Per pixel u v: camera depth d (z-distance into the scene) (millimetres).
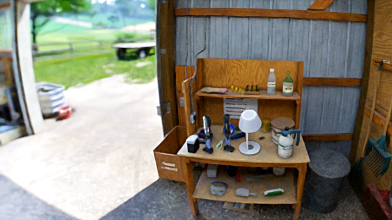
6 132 1473
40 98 2356
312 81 1908
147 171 1883
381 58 1505
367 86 1777
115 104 3688
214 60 1728
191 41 1917
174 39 1914
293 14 1829
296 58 1924
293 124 1529
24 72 1811
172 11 1783
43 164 1430
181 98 1836
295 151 1403
